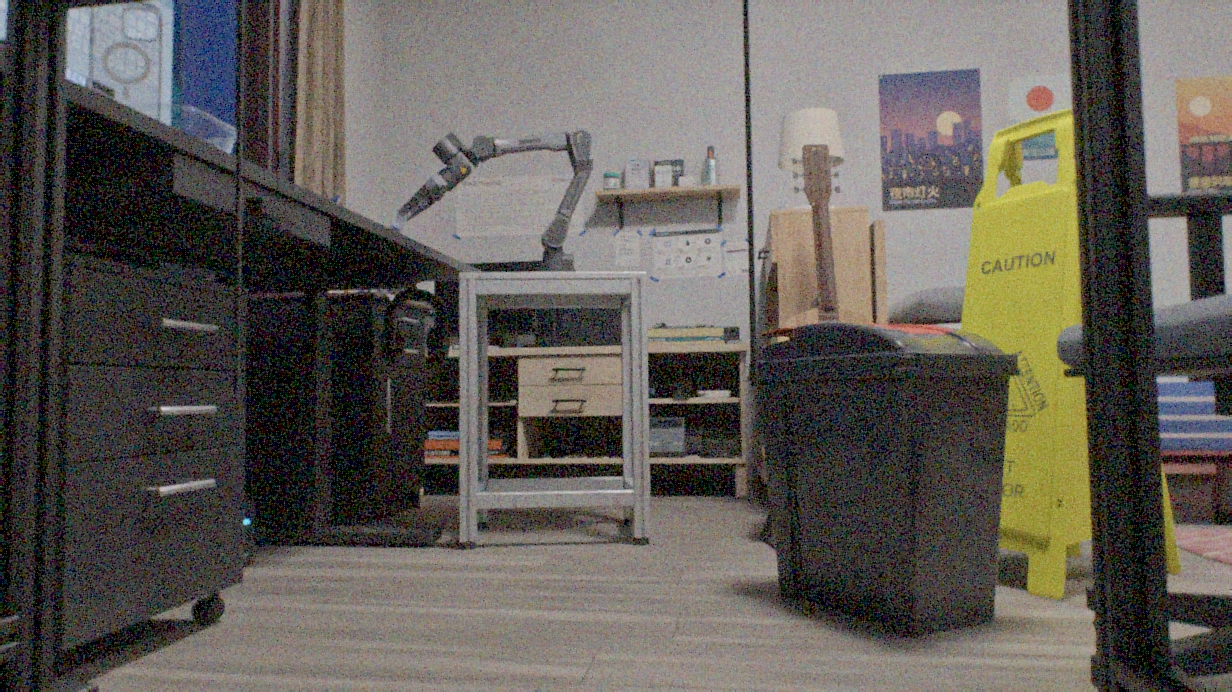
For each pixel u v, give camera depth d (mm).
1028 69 3561
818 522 1510
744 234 3698
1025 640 1292
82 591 1110
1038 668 1162
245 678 1163
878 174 3628
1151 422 526
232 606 1568
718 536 2261
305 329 2219
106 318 1163
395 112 3972
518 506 2125
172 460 1291
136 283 1222
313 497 2190
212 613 1441
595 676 1153
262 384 2560
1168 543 1727
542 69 3877
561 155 3841
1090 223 545
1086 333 556
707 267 3714
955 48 3610
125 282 1200
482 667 1197
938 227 3579
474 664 1211
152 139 1069
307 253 1928
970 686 1095
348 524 2495
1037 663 1183
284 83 3156
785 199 3681
